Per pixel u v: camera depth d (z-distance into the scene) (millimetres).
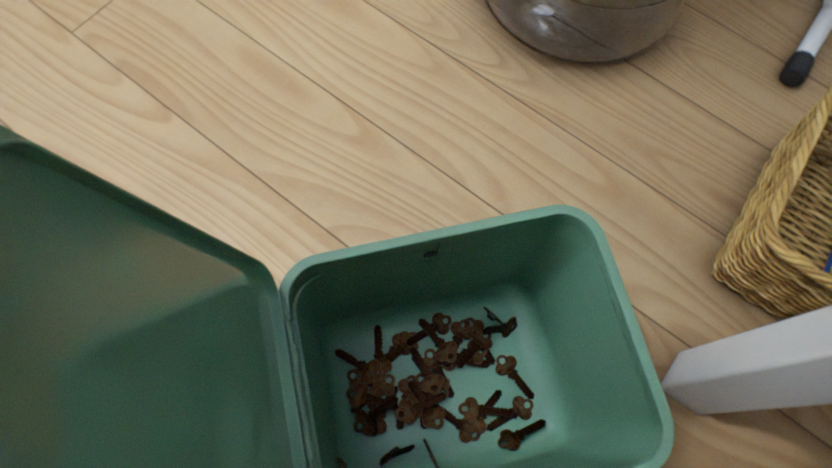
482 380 553
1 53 681
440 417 534
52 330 191
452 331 564
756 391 430
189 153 637
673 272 601
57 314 195
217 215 611
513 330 570
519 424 539
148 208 259
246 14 711
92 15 705
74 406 190
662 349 571
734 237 570
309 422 367
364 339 564
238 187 624
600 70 695
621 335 405
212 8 714
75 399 192
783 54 713
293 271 395
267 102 665
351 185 628
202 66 681
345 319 552
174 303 268
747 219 563
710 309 588
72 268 209
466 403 541
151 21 704
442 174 636
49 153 203
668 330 578
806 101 687
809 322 377
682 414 548
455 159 644
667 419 366
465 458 523
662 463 356
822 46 720
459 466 516
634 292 592
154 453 223
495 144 652
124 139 642
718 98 685
